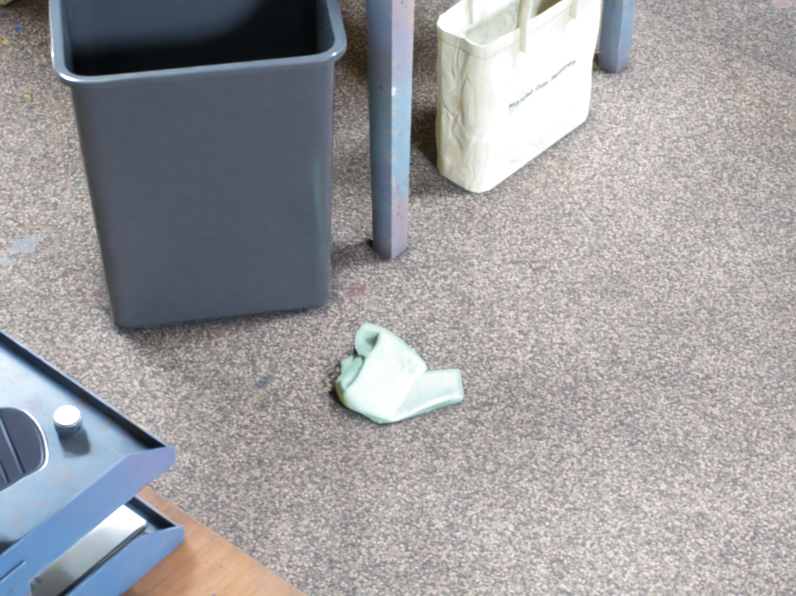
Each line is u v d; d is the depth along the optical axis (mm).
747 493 2734
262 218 2841
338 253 3089
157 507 1757
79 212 3158
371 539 2674
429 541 2671
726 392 2874
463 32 3109
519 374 2899
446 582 2621
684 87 3397
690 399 2863
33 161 3250
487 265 3070
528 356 2926
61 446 1665
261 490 2737
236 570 1706
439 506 2716
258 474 2758
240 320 2980
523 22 3016
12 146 3278
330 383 2885
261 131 2721
